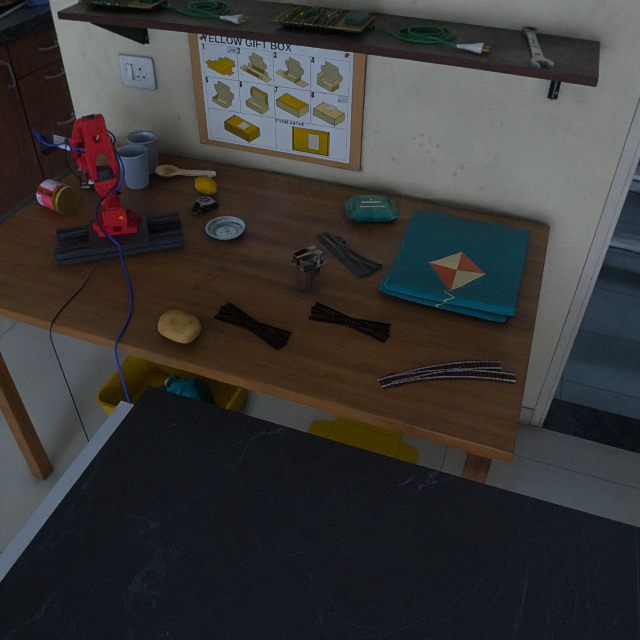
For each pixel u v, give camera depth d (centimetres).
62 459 192.7
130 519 99.3
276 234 153.1
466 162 156.9
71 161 324.6
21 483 185.7
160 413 116.0
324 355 121.4
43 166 306.1
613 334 238.5
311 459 108.6
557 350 182.7
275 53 155.3
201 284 137.9
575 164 147.4
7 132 279.0
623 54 129.2
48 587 90.4
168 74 171.0
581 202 152.6
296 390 114.5
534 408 200.6
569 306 172.0
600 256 159.7
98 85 181.3
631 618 87.4
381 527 98.7
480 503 102.1
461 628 86.6
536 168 151.4
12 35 264.6
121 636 85.3
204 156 184.0
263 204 163.7
